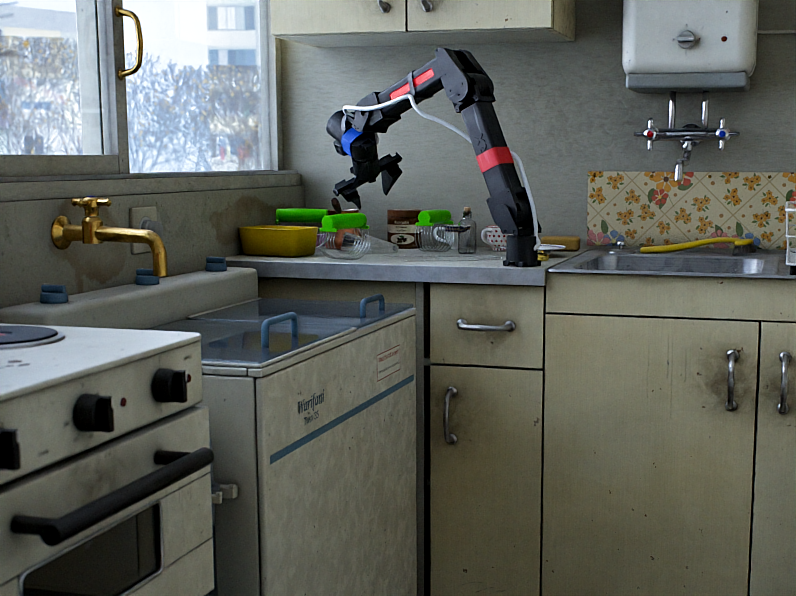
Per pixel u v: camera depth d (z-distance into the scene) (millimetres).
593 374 2247
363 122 2444
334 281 2376
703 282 2166
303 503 1775
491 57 2706
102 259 2039
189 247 2334
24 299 1834
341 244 2688
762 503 2200
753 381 2169
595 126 2668
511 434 2309
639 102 2634
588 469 2279
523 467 2313
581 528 2301
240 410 1629
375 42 2683
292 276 2361
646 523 2265
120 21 2088
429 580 2463
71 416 1198
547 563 2331
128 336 1427
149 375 1343
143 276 2011
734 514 2217
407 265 2294
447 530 2376
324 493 1856
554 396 2274
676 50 2411
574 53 2655
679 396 2210
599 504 2284
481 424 2322
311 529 1811
